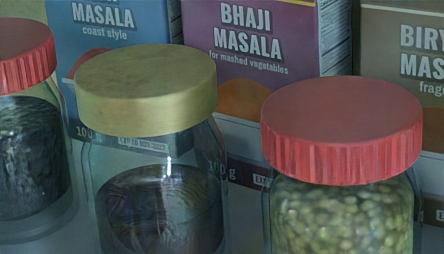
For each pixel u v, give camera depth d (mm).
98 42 495
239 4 434
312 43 419
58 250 438
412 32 401
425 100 411
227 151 474
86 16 491
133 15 477
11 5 608
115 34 488
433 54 400
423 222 438
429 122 415
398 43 406
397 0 398
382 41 409
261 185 470
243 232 442
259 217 453
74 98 520
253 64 444
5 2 609
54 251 438
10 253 439
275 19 426
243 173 474
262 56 439
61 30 504
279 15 423
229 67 453
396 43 406
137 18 477
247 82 450
